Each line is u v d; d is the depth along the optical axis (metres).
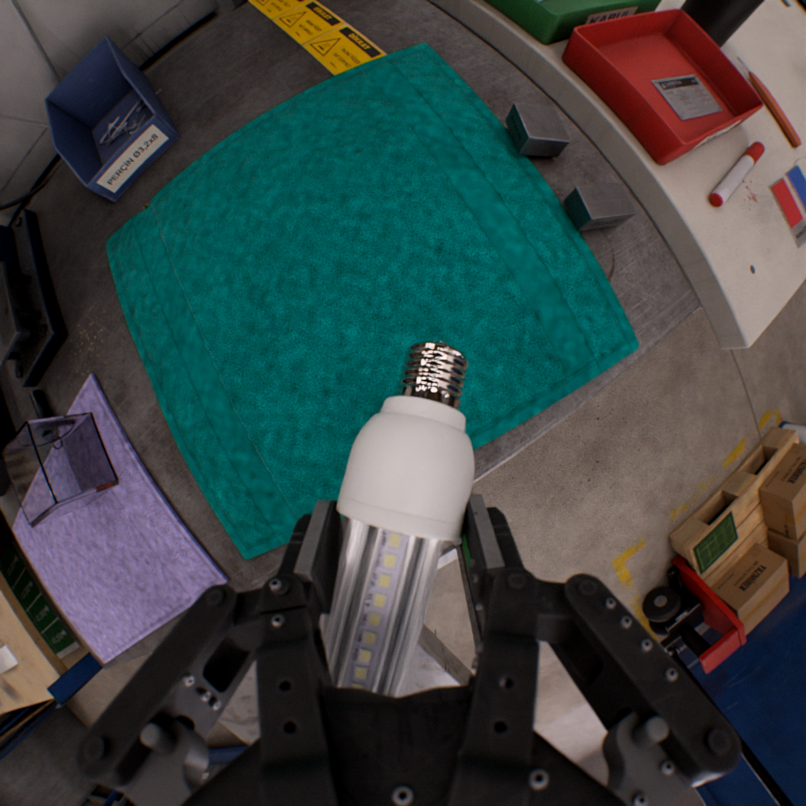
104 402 0.246
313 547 0.094
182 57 0.218
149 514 0.252
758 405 1.024
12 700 0.282
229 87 0.221
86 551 0.263
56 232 0.240
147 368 0.241
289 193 0.225
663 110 0.201
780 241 0.207
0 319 0.186
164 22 0.202
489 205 0.219
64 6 0.112
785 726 0.470
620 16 0.176
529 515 1.105
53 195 0.237
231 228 0.229
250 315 0.234
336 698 0.052
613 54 0.198
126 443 0.248
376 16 0.208
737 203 0.208
